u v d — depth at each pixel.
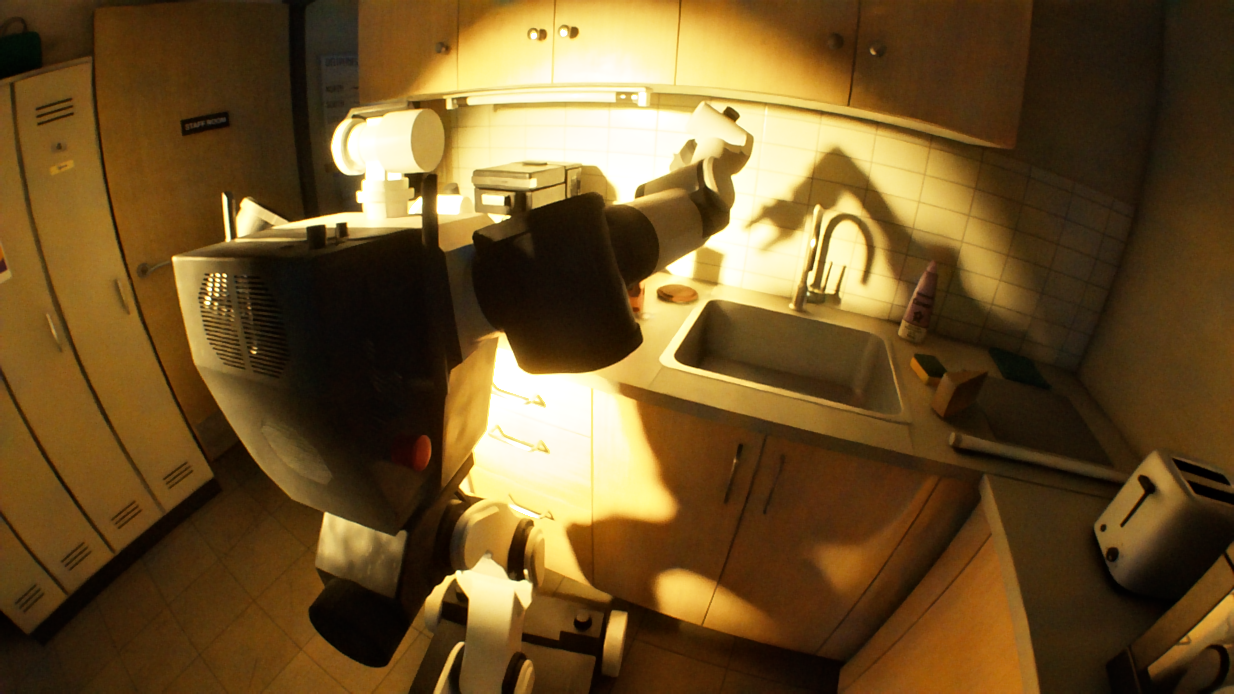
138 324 1.001
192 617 0.924
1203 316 0.467
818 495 0.814
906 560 0.803
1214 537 0.248
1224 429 0.371
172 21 0.886
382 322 0.317
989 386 0.879
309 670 0.934
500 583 0.866
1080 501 0.538
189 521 1.258
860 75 0.700
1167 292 0.594
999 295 1.004
